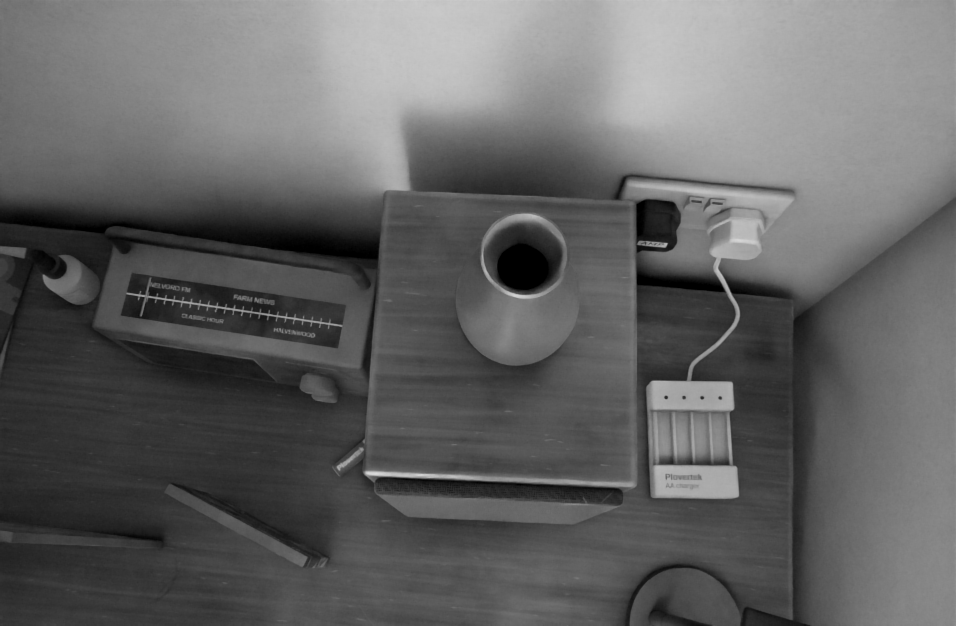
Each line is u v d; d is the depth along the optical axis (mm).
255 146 771
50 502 897
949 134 640
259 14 579
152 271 803
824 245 861
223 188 871
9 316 939
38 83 701
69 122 763
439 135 717
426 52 602
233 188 868
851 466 890
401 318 627
